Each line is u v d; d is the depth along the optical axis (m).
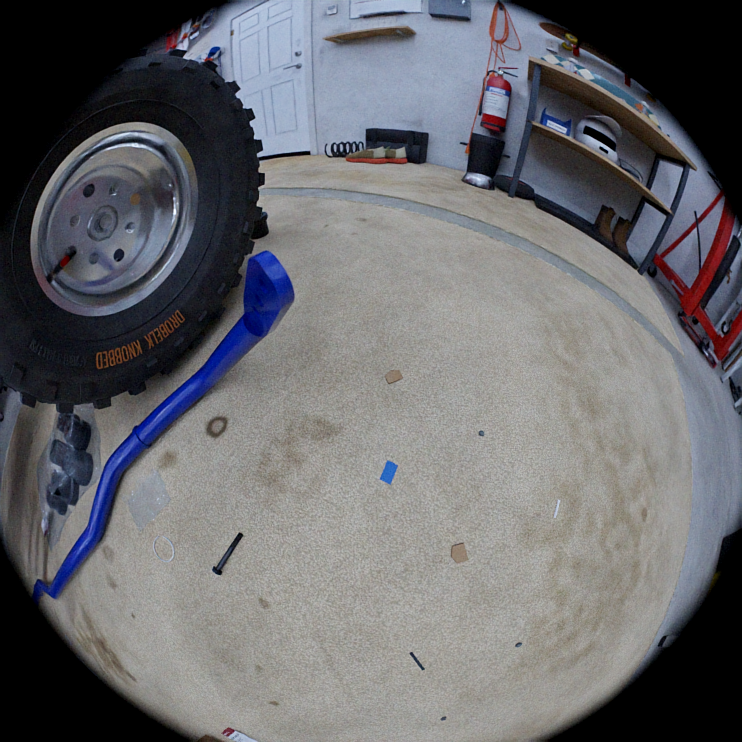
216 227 0.258
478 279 0.437
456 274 0.441
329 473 0.251
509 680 0.093
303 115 1.144
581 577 0.160
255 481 0.243
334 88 0.882
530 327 0.372
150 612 0.123
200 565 0.182
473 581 0.185
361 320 0.367
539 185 0.959
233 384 0.308
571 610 0.136
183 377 0.313
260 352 0.336
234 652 0.124
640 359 0.349
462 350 0.340
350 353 0.334
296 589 0.183
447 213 0.644
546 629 0.130
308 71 0.743
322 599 0.178
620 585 0.128
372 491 0.242
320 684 0.113
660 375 0.326
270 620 0.159
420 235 0.528
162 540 0.188
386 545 0.212
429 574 0.193
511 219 0.672
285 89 0.920
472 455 0.261
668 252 0.529
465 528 0.218
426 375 0.317
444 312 0.380
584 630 0.107
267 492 0.237
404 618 0.167
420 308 0.384
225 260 0.294
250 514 0.223
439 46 0.393
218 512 0.220
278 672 0.117
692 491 0.157
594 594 0.138
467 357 0.333
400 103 0.893
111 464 0.199
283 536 0.213
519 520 0.216
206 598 0.160
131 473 0.227
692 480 0.167
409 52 0.497
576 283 0.477
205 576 0.176
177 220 0.228
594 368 0.329
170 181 0.185
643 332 0.405
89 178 0.086
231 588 0.174
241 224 0.285
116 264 0.216
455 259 0.473
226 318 0.376
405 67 0.621
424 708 0.086
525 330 0.367
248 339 0.215
